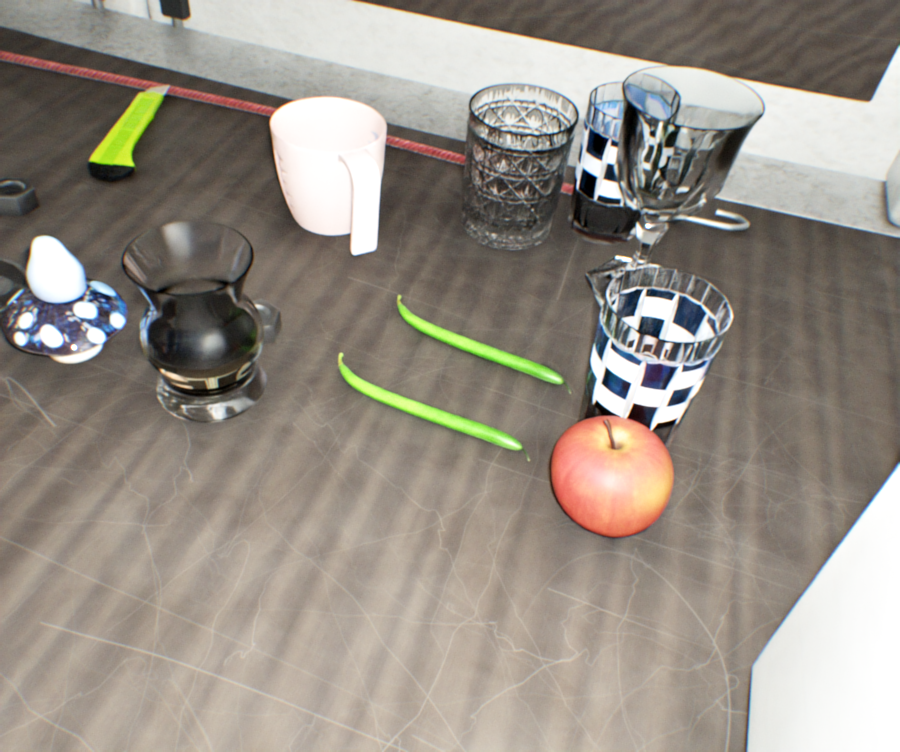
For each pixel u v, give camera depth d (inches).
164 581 16.86
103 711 14.94
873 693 9.91
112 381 20.77
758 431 21.14
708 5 28.57
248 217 26.39
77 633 15.95
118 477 18.65
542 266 25.66
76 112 30.27
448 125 31.80
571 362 22.54
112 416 19.94
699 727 15.50
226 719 14.97
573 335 23.37
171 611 16.40
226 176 28.01
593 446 17.15
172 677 15.45
